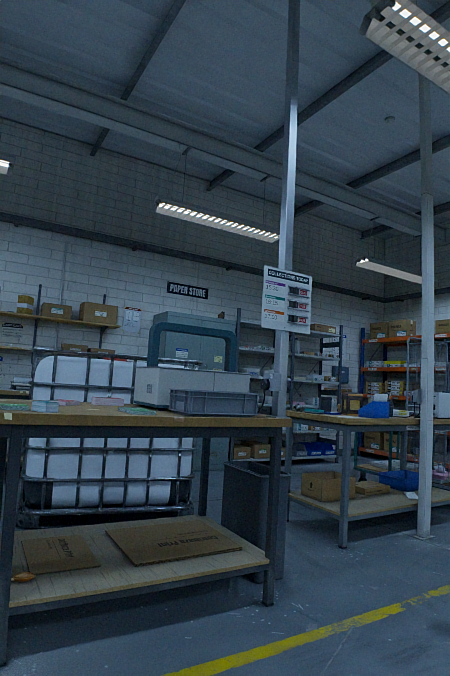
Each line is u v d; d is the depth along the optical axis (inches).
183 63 144.33
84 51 141.99
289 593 82.15
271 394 240.82
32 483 109.42
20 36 134.31
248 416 77.36
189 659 59.85
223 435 74.31
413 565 98.33
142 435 67.06
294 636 67.14
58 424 59.69
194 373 83.54
